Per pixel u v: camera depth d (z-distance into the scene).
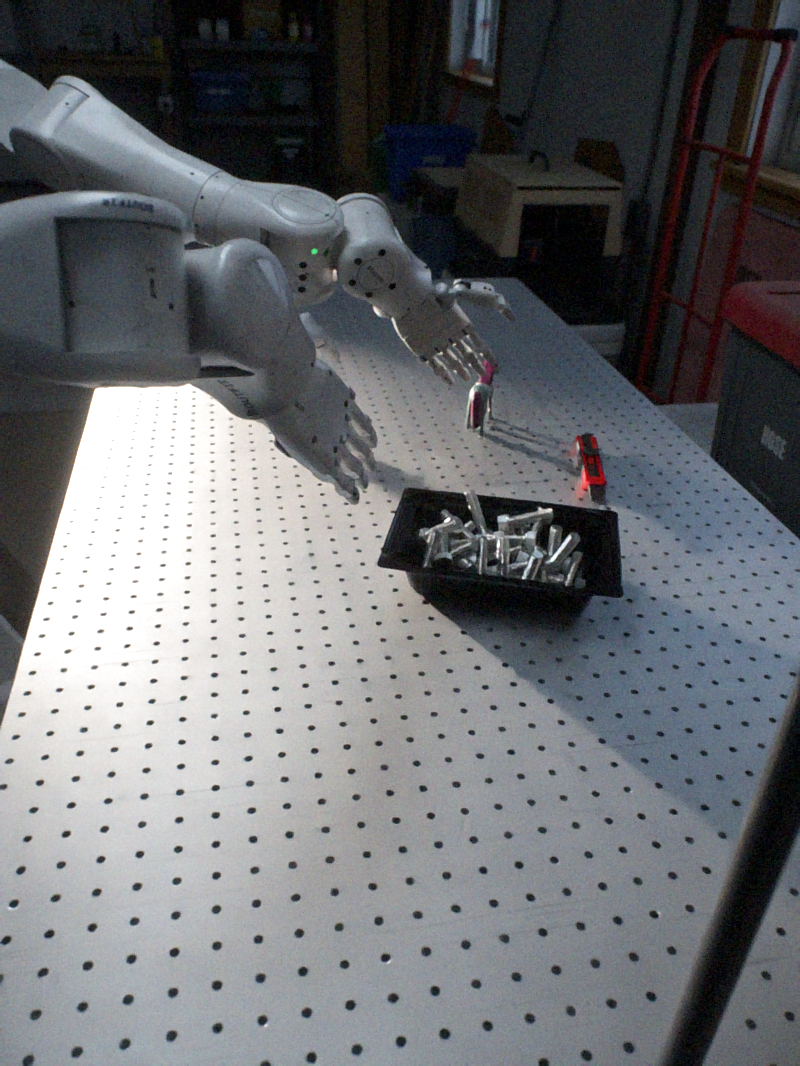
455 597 0.836
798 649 0.794
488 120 4.512
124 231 0.445
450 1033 0.486
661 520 0.986
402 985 0.509
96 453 1.076
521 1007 0.500
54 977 0.505
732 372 1.396
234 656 0.756
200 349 0.518
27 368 0.448
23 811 0.606
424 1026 0.489
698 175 2.585
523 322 1.585
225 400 0.588
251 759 0.660
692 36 2.491
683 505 1.018
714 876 0.581
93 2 5.681
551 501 1.014
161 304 0.460
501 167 2.590
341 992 0.504
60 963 0.513
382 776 0.645
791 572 0.903
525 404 1.259
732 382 1.404
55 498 2.398
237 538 0.920
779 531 0.977
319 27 5.541
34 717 0.684
